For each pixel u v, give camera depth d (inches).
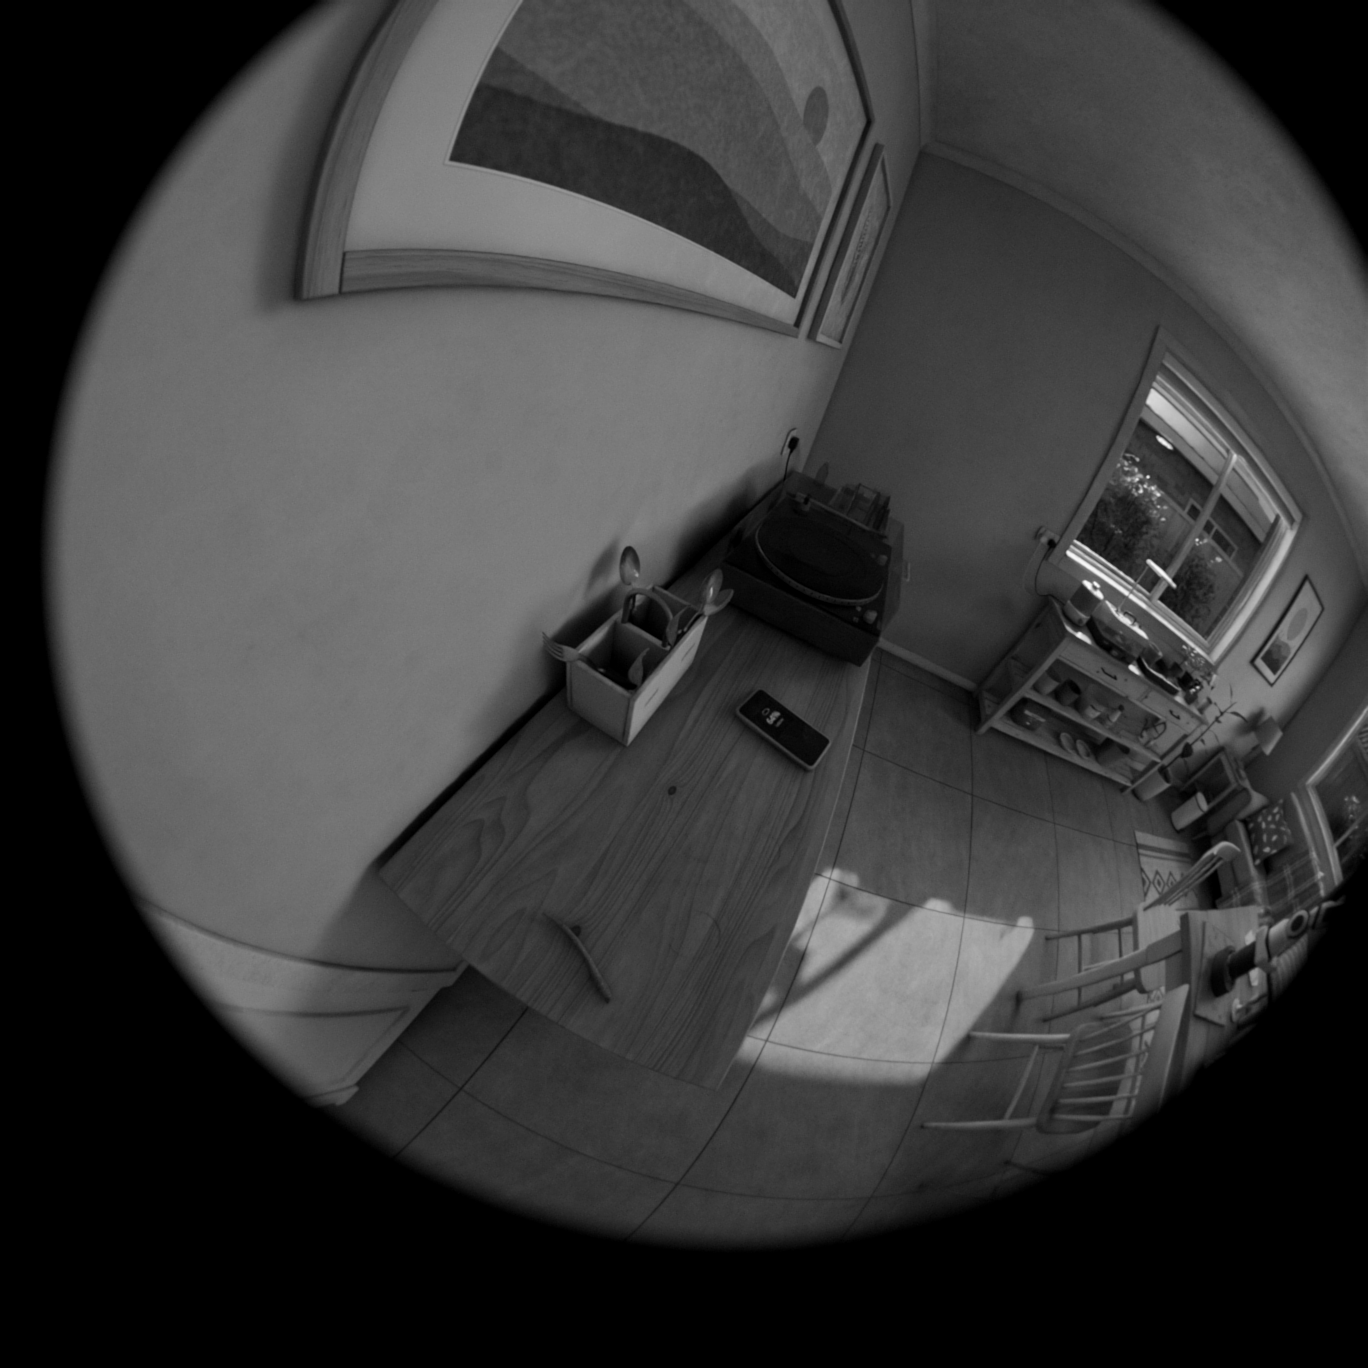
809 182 18.26
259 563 4.62
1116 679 50.81
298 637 6.08
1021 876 42.19
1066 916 34.29
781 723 23.52
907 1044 20.24
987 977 27.51
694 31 5.16
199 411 2.20
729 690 25.12
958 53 14.75
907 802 53.16
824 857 43.50
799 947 32.35
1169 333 34.62
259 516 4.40
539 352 10.68
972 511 65.40
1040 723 65.77
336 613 7.24
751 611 30.87
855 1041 21.35
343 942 6.44
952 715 71.96
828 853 44.09
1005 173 35.78
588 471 16.37
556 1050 15.43
